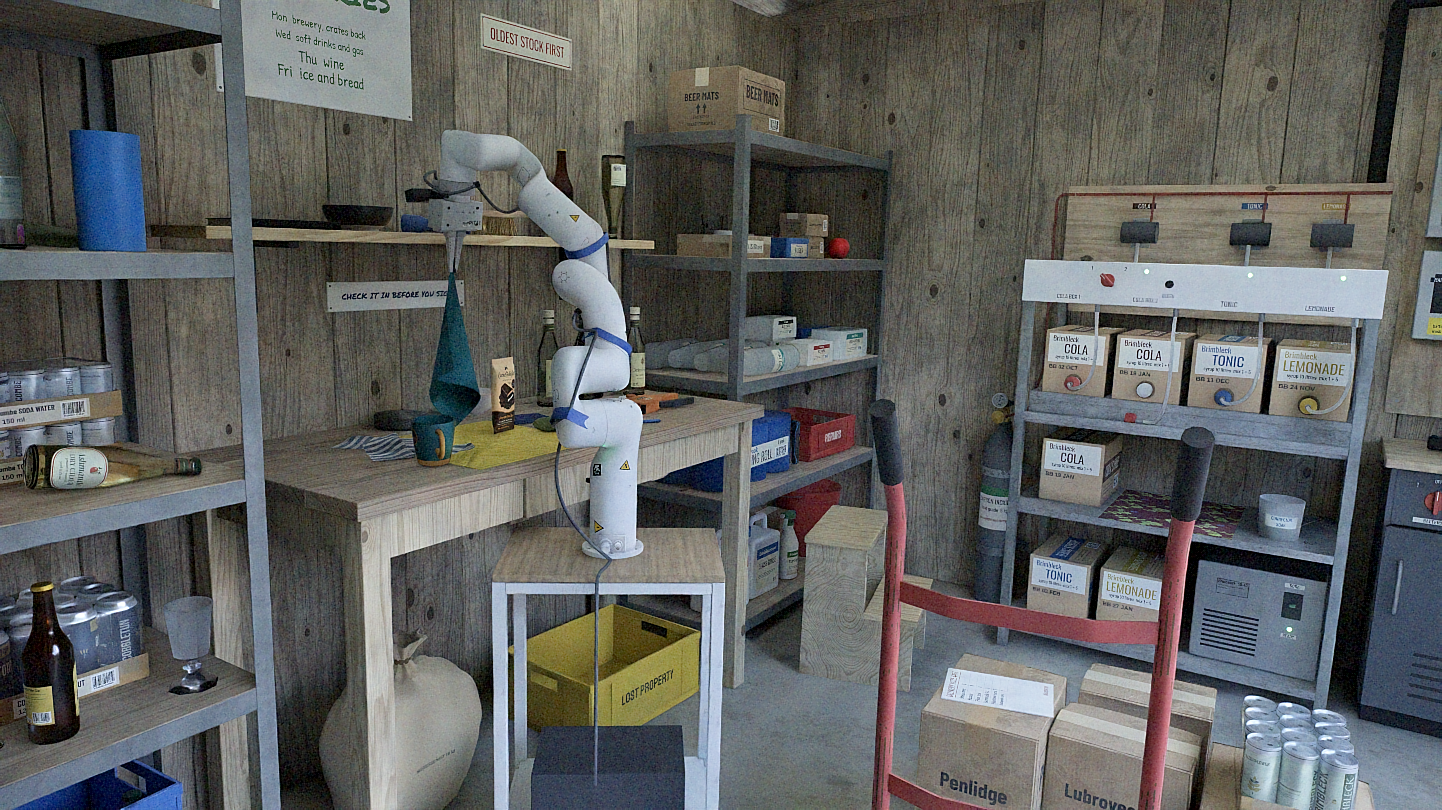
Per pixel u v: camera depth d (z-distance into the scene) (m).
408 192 2.093
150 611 1.940
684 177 3.390
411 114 2.391
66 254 1.370
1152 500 3.274
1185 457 1.030
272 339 2.148
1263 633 2.898
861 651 2.935
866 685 2.945
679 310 3.454
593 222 1.995
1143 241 3.247
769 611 3.298
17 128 1.698
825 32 3.882
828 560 2.927
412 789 2.108
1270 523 2.851
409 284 2.443
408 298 2.446
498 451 2.084
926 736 1.847
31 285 1.743
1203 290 2.797
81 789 1.811
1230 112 3.145
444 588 2.659
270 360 2.150
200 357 2.017
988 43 3.538
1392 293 2.967
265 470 1.863
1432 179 2.866
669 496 3.148
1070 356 3.185
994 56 3.532
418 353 2.494
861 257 3.914
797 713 2.755
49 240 1.564
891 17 3.726
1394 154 2.923
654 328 3.340
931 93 3.676
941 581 3.897
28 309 1.743
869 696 2.873
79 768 1.463
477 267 2.630
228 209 2.032
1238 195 3.131
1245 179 3.145
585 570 1.847
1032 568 3.309
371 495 1.704
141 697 1.653
